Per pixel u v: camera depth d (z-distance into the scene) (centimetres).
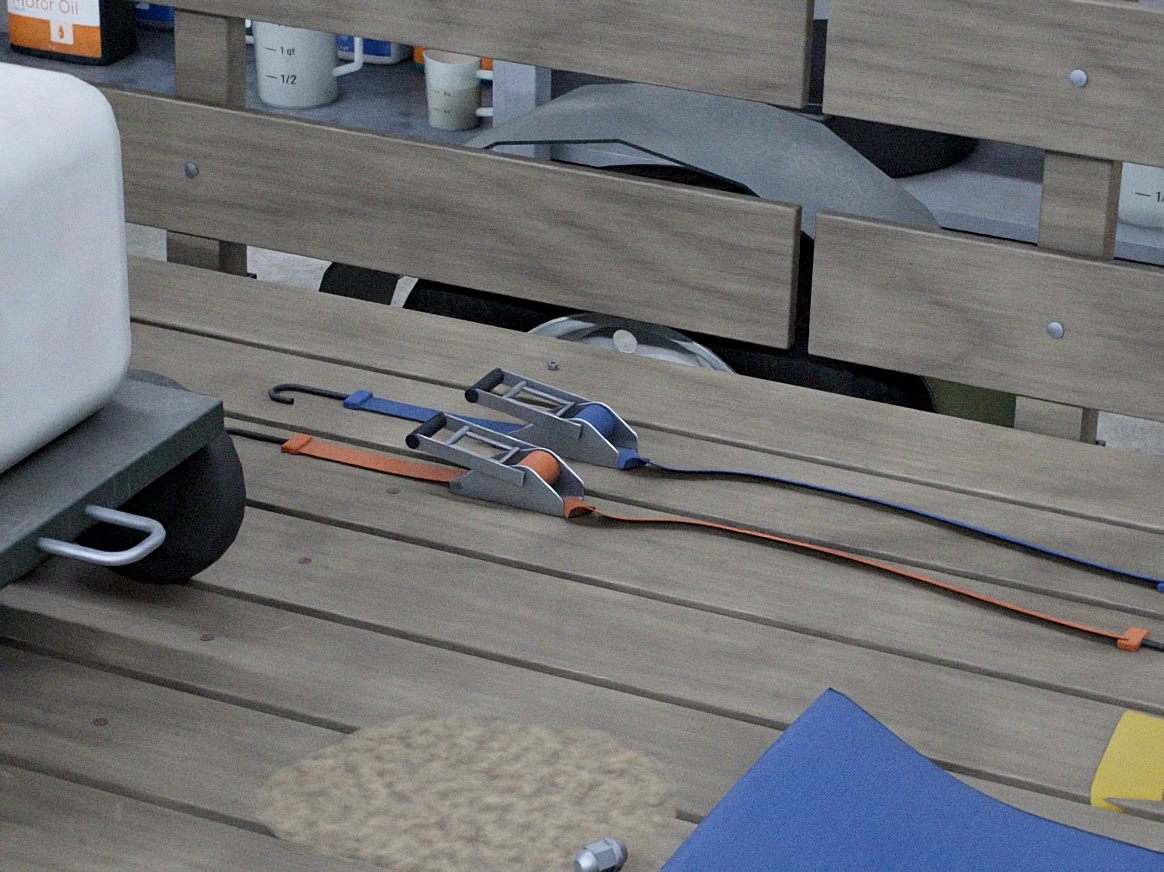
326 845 230.5
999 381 299.9
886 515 280.3
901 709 249.4
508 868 228.0
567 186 313.0
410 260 323.6
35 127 231.1
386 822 233.4
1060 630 261.5
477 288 321.3
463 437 293.9
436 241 321.5
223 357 309.9
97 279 239.5
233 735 244.6
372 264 325.7
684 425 296.9
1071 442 294.5
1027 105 289.7
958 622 262.5
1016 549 274.6
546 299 318.2
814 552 273.7
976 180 444.7
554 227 315.2
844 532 277.2
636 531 276.9
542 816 234.4
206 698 249.7
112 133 238.7
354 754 242.1
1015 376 299.0
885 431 296.2
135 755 241.8
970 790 233.5
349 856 230.9
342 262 327.2
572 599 265.4
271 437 292.1
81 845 230.3
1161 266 471.3
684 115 320.8
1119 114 286.2
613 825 233.4
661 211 309.5
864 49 294.7
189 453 248.6
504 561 272.5
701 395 303.1
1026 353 297.8
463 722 246.7
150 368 307.3
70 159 233.6
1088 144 288.4
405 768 240.4
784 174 314.0
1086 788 239.0
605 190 311.4
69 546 230.6
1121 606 265.9
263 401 300.7
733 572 270.1
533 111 334.9
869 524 278.7
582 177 312.0
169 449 245.7
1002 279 296.4
